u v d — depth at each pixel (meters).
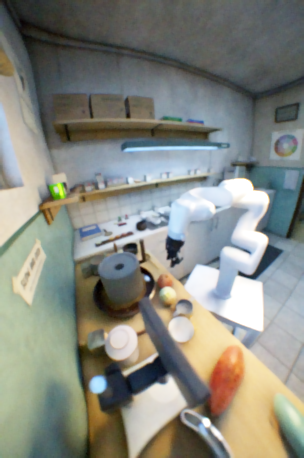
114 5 0.660
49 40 0.750
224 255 0.636
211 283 0.816
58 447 0.173
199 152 1.832
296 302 1.153
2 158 0.380
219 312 0.638
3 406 0.126
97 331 0.436
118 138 1.311
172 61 1.202
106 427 0.246
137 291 0.607
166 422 0.239
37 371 0.197
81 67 0.932
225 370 0.288
